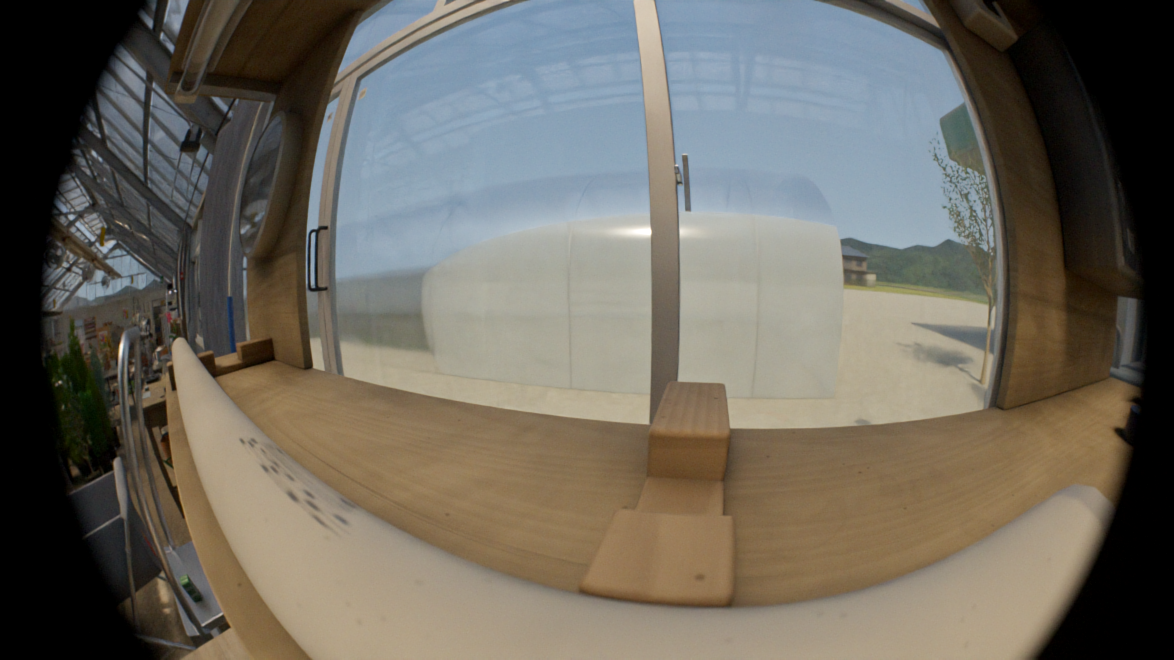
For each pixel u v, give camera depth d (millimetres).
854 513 75
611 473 122
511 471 122
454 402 191
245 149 456
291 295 229
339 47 188
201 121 546
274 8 88
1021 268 69
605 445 144
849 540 64
